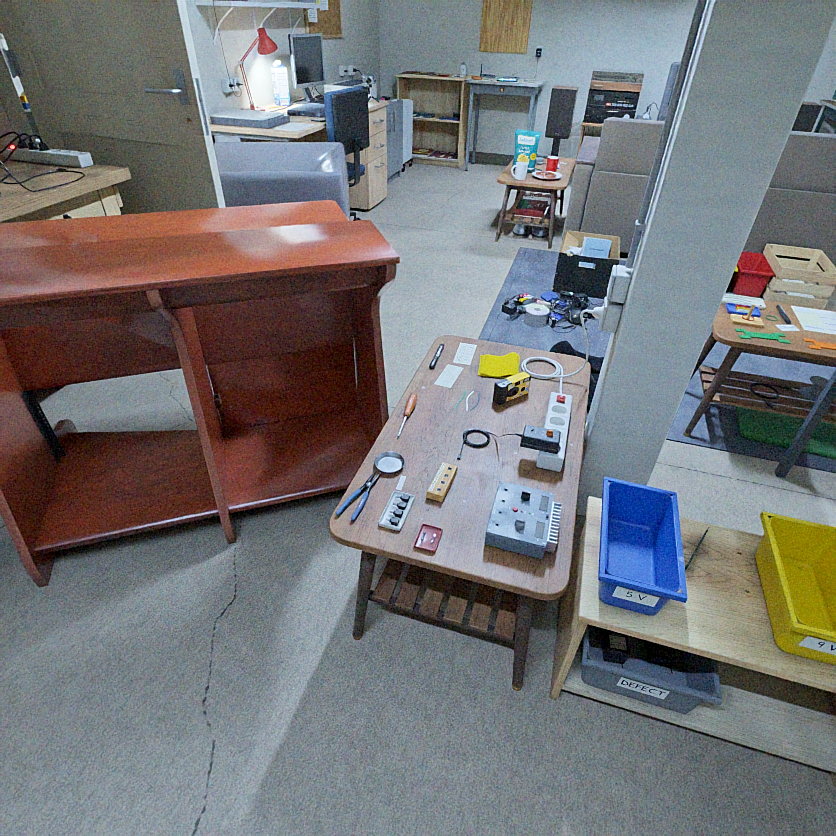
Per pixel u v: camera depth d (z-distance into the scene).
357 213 4.197
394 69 5.408
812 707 1.182
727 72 0.966
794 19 0.899
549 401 1.397
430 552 1.043
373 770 1.133
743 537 1.155
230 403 1.787
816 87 4.517
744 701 1.190
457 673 1.304
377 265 1.192
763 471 1.914
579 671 1.237
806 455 1.981
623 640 1.243
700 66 0.973
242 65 3.292
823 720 1.161
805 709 1.179
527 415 1.405
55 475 1.653
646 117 4.631
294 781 1.114
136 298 1.157
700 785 1.125
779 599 0.962
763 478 1.884
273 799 1.087
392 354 2.499
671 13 4.520
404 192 4.709
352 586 1.494
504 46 5.000
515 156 3.640
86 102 2.078
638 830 1.060
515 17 4.845
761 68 0.949
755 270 3.263
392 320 2.771
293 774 1.124
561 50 4.901
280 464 1.718
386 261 1.193
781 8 0.896
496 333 2.674
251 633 1.375
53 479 1.633
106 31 1.893
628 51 4.758
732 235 1.119
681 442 2.031
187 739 1.172
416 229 3.925
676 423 2.118
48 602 1.430
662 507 1.126
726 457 1.970
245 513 1.698
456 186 4.911
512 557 1.038
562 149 5.377
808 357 1.715
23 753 1.141
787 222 3.126
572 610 1.180
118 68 1.960
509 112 5.326
